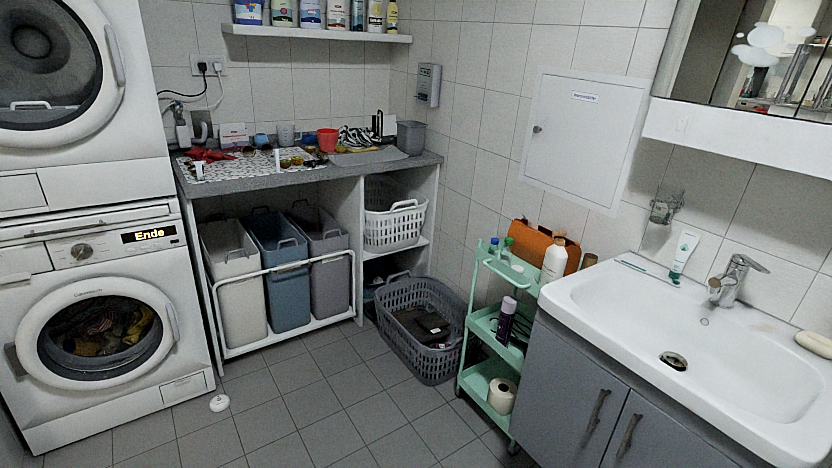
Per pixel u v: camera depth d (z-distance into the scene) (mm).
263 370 1900
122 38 1139
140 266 1398
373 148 2037
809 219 965
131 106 1210
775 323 1030
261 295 1845
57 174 1178
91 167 1216
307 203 2246
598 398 972
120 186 1276
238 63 1875
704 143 968
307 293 1983
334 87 2170
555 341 1096
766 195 1023
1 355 1274
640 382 914
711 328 1067
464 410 1769
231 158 1785
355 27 1967
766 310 1070
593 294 1194
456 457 1570
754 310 1077
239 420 1655
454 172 2015
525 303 1791
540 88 1506
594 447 1058
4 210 1142
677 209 1133
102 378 1439
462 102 1868
